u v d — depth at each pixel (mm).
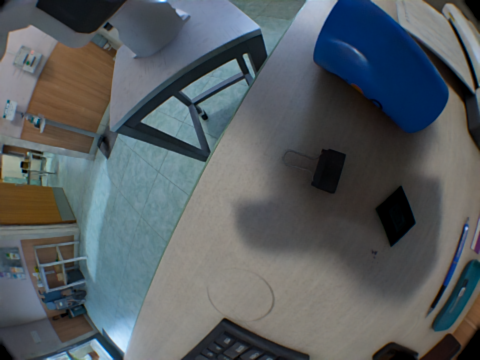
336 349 96
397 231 98
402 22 69
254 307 137
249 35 227
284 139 145
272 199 144
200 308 155
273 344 118
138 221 1172
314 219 131
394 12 92
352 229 118
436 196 84
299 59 146
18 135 558
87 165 1593
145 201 1158
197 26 263
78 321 1399
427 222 86
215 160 165
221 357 121
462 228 55
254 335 127
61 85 802
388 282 95
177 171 1081
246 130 158
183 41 268
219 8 253
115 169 1335
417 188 96
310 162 136
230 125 164
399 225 98
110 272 1304
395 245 99
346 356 87
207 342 135
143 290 1122
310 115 139
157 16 220
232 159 159
